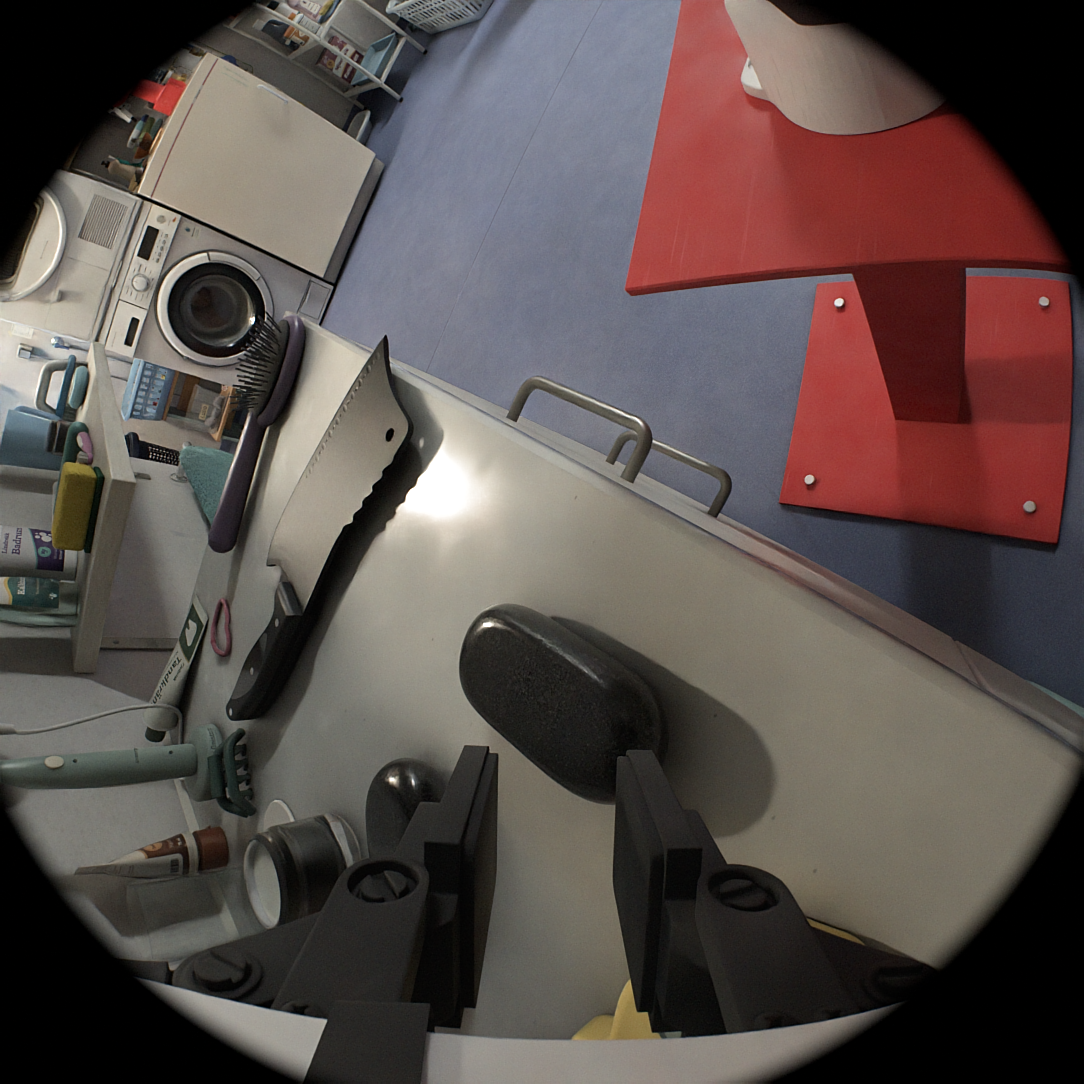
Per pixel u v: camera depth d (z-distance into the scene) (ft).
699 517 1.076
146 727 1.799
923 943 0.403
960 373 2.140
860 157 0.965
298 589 1.148
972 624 2.481
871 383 2.917
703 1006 0.193
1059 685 2.167
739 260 1.123
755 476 3.346
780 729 0.528
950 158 0.844
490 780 0.305
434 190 6.326
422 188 6.526
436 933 0.204
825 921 0.466
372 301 6.884
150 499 3.405
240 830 1.317
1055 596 2.241
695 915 0.209
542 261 4.879
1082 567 2.167
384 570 1.017
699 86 1.242
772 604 0.552
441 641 0.883
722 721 0.569
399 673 0.945
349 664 1.054
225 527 1.453
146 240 5.803
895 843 0.442
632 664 0.649
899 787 0.449
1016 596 2.363
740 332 3.529
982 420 2.522
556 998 0.644
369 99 8.264
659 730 0.551
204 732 1.417
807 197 1.034
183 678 1.637
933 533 2.658
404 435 0.961
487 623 0.690
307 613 1.126
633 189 4.288
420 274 6.215
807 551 3.083
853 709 0.487
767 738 0.535
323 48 7.408
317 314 7.693
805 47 0.838
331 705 1.080
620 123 4.481
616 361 4.175
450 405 0.953
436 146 6.487
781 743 0.525
